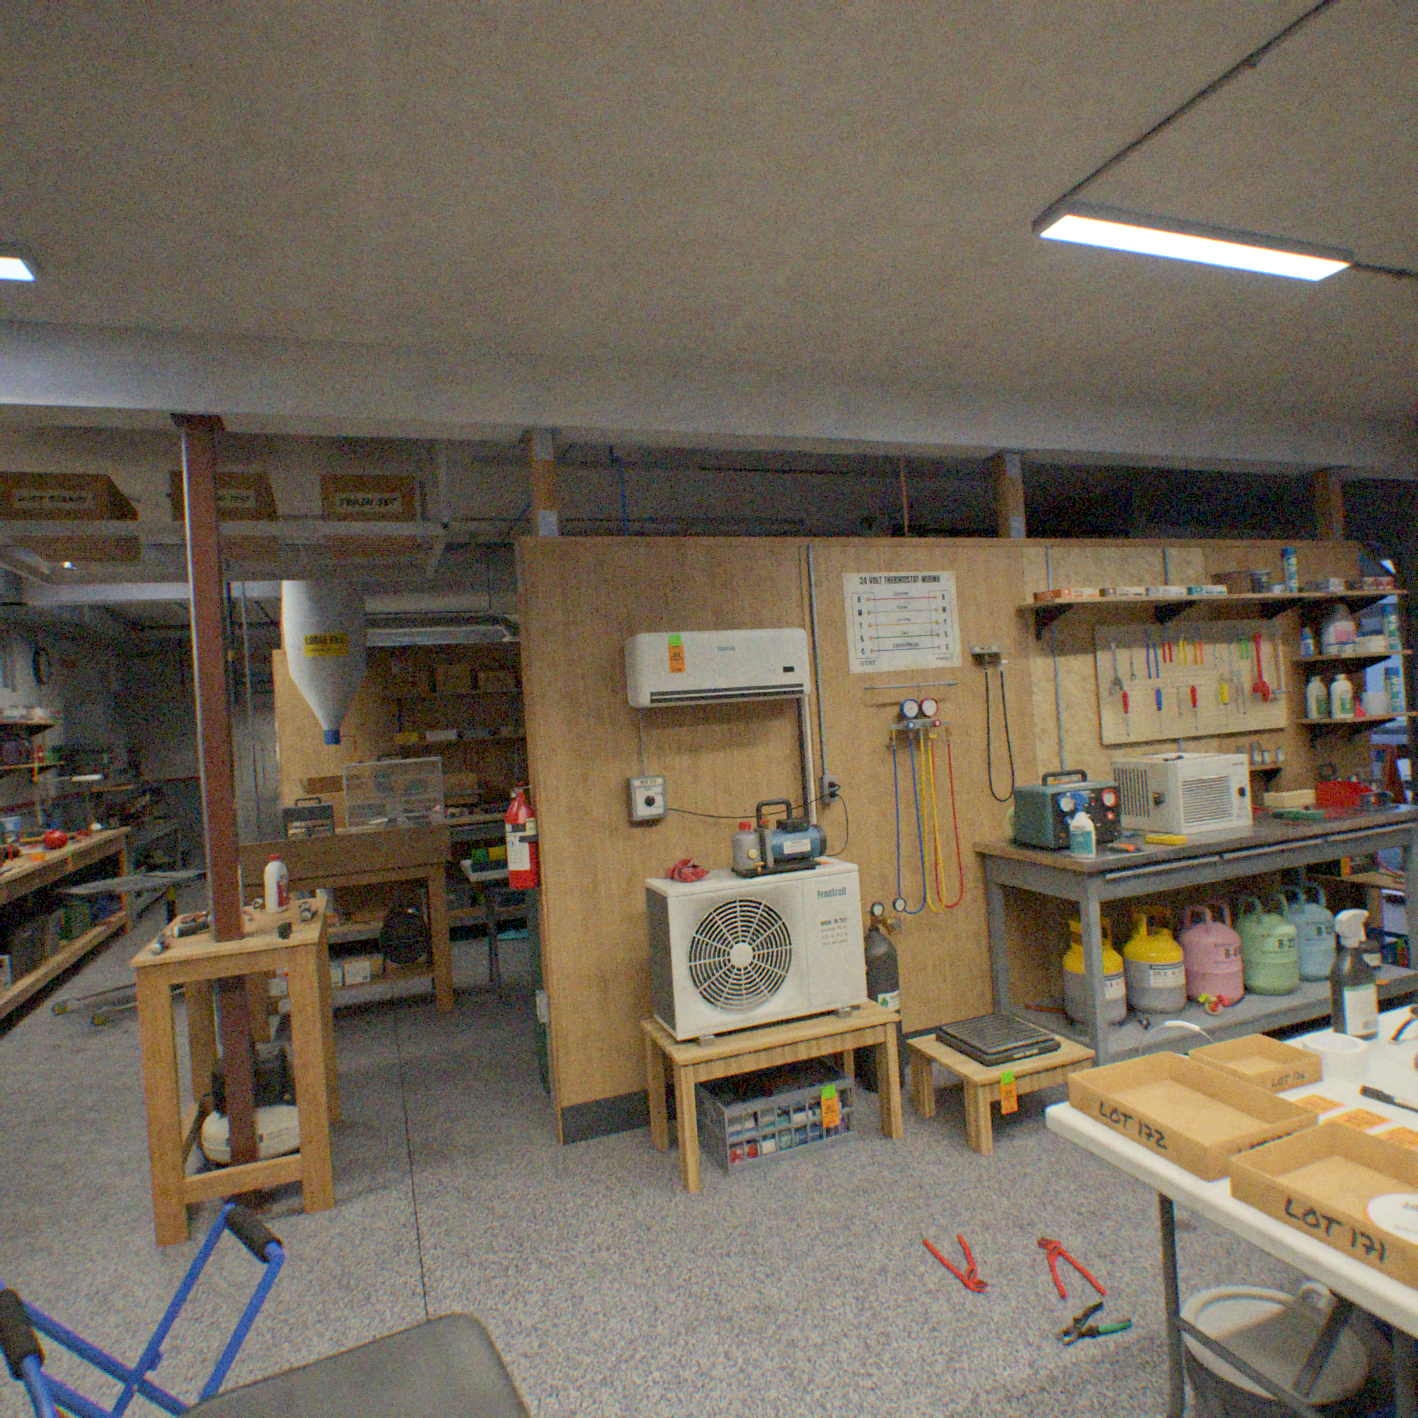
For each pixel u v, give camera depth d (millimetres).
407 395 3214
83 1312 2515
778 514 6487
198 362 2985
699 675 3413
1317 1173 1456
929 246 2759
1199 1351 1713
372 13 1707
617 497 5663
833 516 6686
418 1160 3313
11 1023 5335
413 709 7299
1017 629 4161
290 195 2270
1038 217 2621
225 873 3026
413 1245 2761
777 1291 2428
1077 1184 2849
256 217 2355
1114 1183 2839
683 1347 2235
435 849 5049
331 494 4047
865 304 3138
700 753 3605
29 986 5461
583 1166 3190
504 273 2749
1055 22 1851
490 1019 4871
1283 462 4761
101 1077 4356
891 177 2377
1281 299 3309
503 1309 2427
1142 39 1915
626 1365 2184
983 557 4109
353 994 5508
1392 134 2308
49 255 2454
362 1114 3748
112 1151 3536
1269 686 4677
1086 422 4281
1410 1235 1228
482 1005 5126
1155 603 4290
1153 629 4414
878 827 3874
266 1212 3001
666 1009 3143
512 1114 3658
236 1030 3020
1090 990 3465
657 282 2876
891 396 3910
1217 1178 1465
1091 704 4297
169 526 3511
